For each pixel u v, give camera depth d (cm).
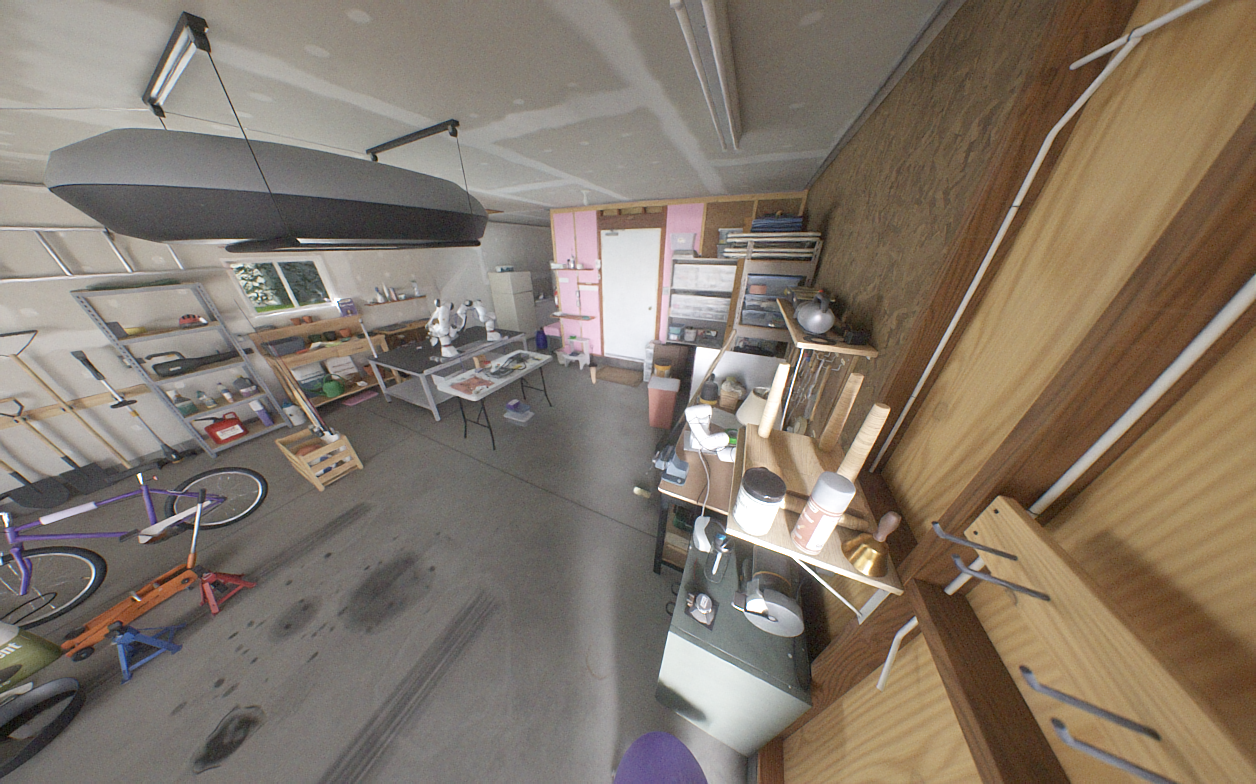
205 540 195.2
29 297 198.0
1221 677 21.7
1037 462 36.0
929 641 44.1
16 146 132.8
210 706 119.7
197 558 182.8
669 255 382.7
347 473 256.8
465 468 269.1
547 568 182.9
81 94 96.3
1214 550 23.7
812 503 55.9
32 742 101.4
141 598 149.2
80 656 130.2
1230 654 21.6
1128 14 37.3
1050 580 28.8
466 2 70.0
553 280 754.7
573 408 372.5
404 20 74.9
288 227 100.1
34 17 64.0
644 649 143.6
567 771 107.0
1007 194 50.4
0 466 195.3
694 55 80.0
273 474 258.4
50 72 83.6
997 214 52.0
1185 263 24.5
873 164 114.0
